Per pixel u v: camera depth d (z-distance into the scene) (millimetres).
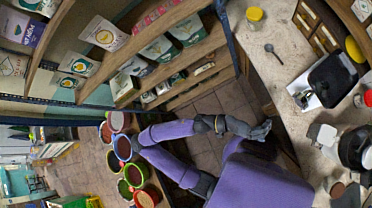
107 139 1500
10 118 642
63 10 258
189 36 757
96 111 1542
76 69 583
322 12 404
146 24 563
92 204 2040
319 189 494
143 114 1872
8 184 2981
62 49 617
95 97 1263
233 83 1596
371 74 352
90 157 2471
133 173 1166
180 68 889
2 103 541
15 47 380
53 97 914
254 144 1269
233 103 1571
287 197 359
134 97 1006
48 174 3849
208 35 838
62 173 3124
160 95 1349
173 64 912
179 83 1264
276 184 392
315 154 543
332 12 382
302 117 598
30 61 382
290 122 621
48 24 325
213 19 843
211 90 1684
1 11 143
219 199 427
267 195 385
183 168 525
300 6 502
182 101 1653
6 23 186
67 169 2954
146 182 1216
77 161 2705
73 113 1316
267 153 1052
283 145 952
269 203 373
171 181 1571
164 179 1651
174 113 1831
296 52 637
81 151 2636
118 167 1373
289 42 656
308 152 561
